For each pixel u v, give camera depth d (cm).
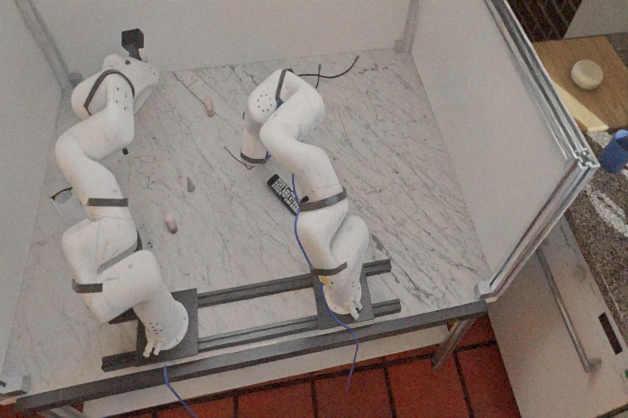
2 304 122.5
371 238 146.8
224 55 180.9
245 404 185.6
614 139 135.2
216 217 147.6
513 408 190.6
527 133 115.0
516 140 120.4
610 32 187.4
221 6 165.1
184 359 123.8
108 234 95.9
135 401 162.3
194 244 142.1
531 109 112.3
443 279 140.6
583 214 132.3
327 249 98.6
